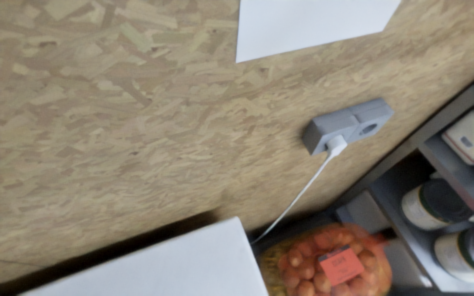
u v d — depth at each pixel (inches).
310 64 14.06
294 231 54.08
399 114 25.32
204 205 27.55
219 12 9.63
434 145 30.67
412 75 19.35
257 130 18.08
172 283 23.75
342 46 13.73
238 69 12.47
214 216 32.46
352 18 12.21
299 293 36.89
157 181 19.21
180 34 9.82
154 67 10.67
